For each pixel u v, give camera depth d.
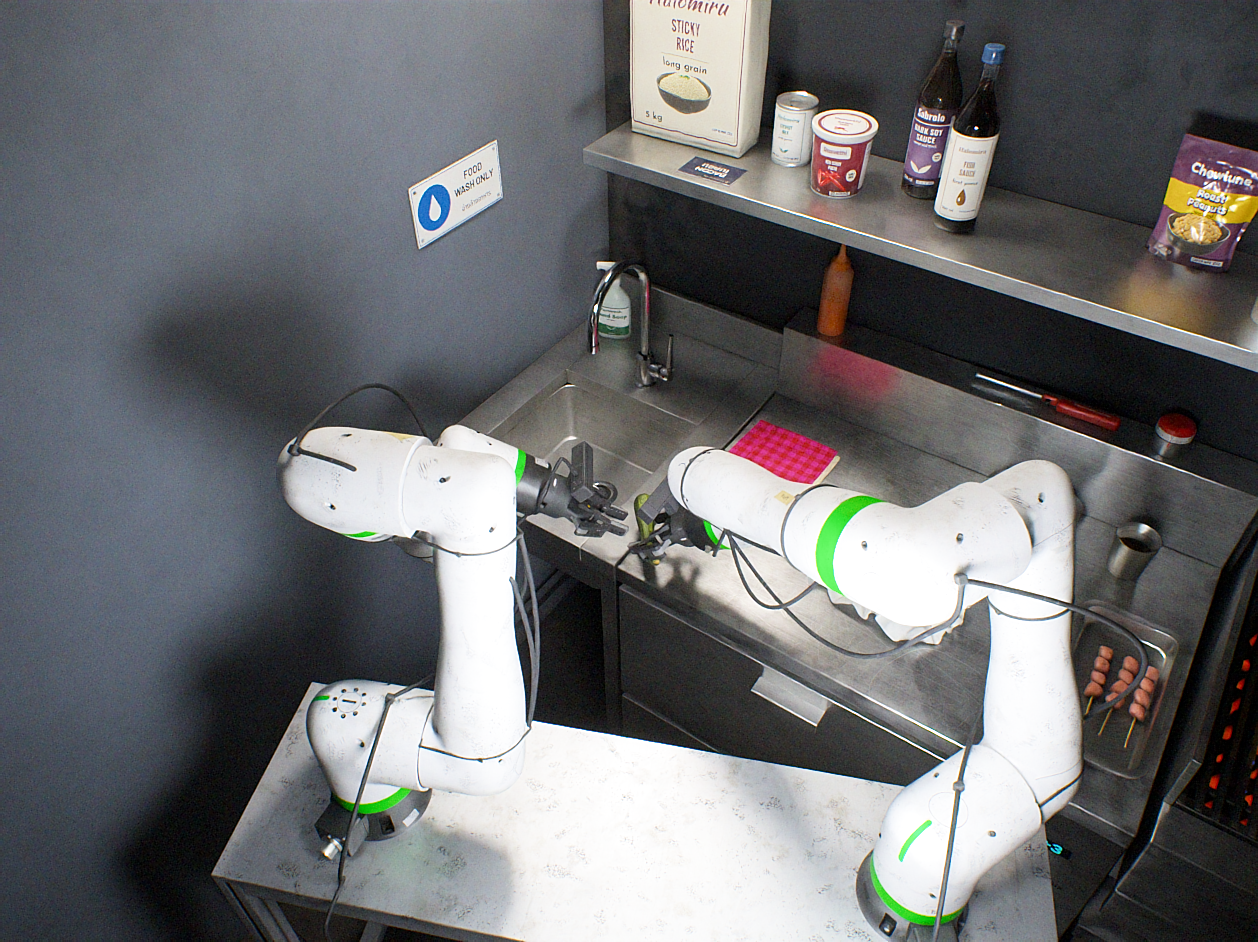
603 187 2.234
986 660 1.640
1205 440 1.765
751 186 1.732
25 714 1.477
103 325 1.339
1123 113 1.537
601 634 2.804
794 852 1.441
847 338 2.019
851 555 1.097
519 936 1.357
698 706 1.918
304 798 1.514
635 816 1.486
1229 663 1.511
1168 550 1.817
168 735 1.748
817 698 1.669
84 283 1.293
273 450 1.693
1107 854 1.481
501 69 1.801
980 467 1.965
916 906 1.271
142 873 1.831
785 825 1.472
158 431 1.480
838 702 1.647
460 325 1.992
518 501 1.644
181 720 1.761
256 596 1.799
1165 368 1.732
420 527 1.165
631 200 2.229
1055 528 1.115
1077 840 1.503
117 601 1.539
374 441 1.160
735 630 1.699
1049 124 1.611
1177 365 1.717
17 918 1.619
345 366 1.761
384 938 2.188
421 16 1.595
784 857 1.436
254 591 1.790
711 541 1.575
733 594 1.752
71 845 1.657
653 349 2.303
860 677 1.618
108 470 1.434
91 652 1.535
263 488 1.708
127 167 1.281
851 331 2.038
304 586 1.901
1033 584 1.152
